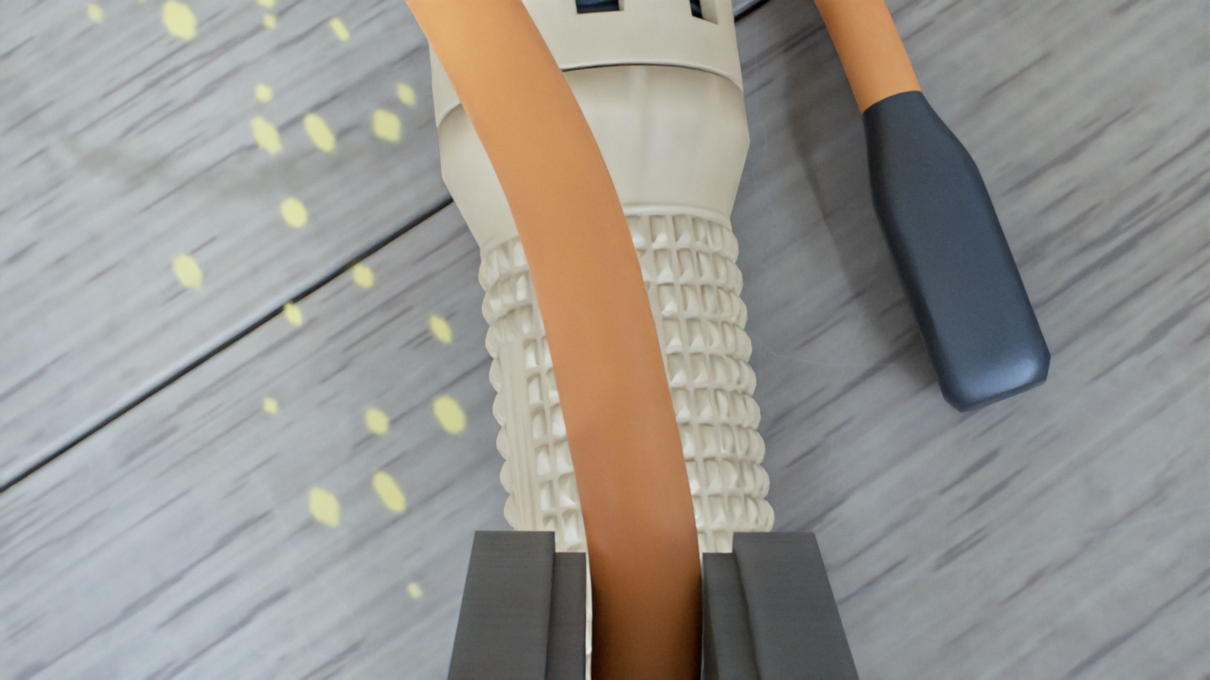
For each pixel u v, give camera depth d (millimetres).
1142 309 246
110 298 247
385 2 255
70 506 242
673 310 219
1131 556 240
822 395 244
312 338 246
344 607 239
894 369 245
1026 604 239
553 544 139
